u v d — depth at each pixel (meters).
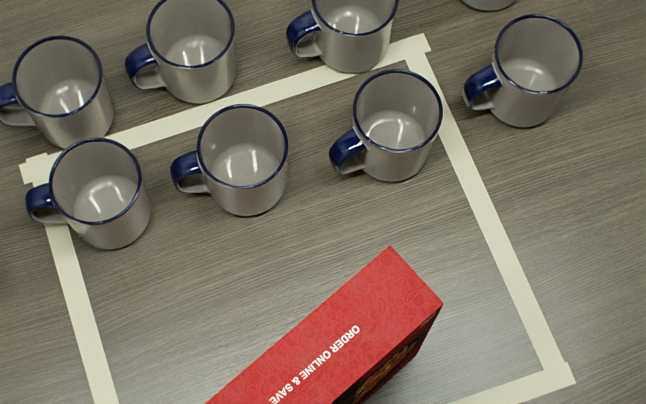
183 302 1.066
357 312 0.849
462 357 1.054
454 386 1.045
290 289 1.072
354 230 1.092
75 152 1.024
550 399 1.043
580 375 1.051
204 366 1.047
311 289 1.073
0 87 1.046
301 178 1.108
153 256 1.080
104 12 1.162
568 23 1.167
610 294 1.076
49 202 1.009
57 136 1.073
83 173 1.067
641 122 1.133
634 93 1.143
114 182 1.096
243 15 1.164
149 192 1.101
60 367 1.045
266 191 1.031
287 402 0.827
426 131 1.100
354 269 1.080
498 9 1.161
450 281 1.077
